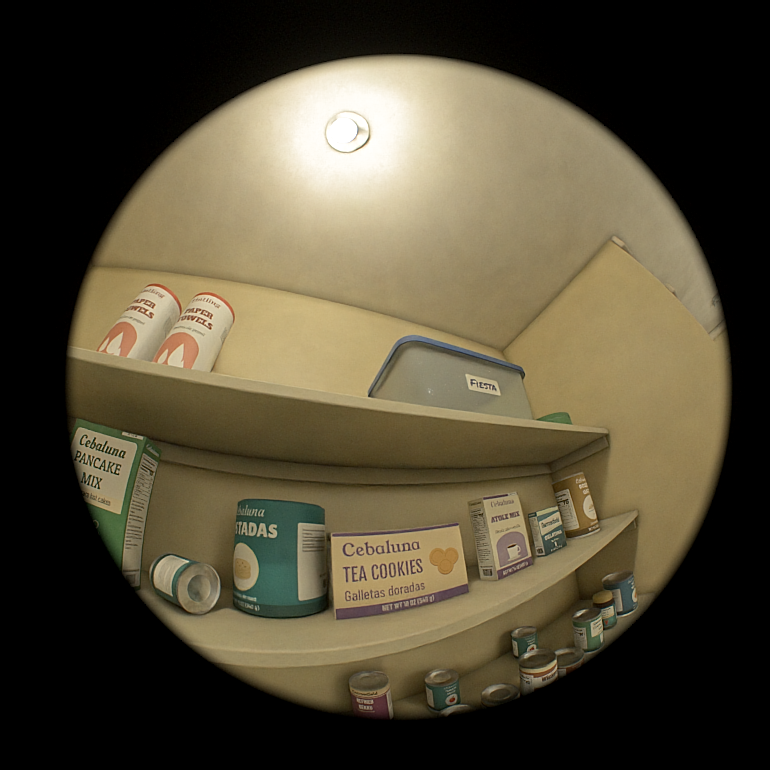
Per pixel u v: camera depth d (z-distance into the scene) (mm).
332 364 718
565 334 881
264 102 299
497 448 548
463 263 796
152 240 503
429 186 565
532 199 584
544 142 421
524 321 1055
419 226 673
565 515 529
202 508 366
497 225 671
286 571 247
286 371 636
